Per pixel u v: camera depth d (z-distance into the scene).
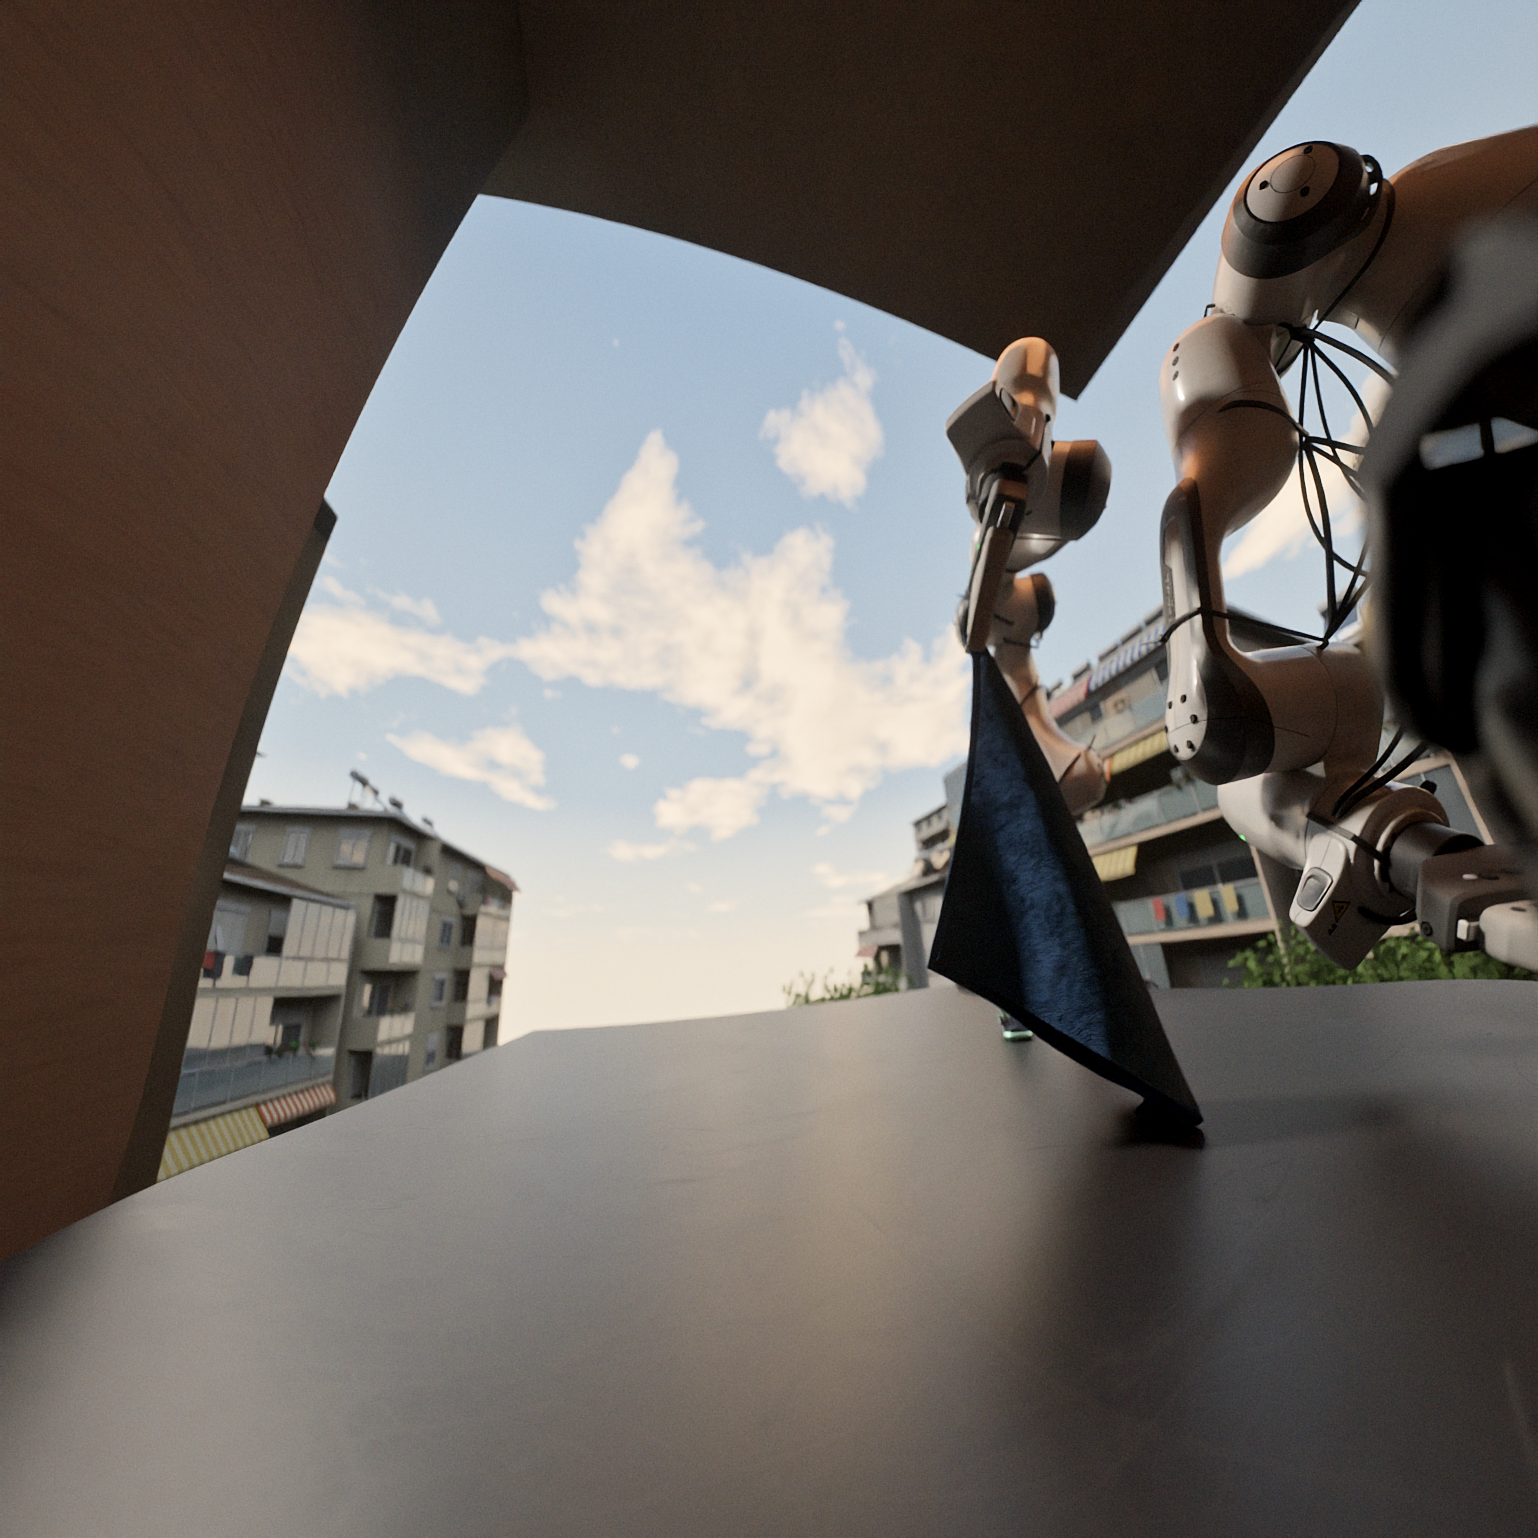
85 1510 0.083
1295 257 0.298
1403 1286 0.105
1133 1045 0.248
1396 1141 0.166
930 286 1.366
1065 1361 0.118
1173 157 1.034
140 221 0.254
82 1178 0.242
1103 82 0.924
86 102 0.234
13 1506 0.087
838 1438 0.106
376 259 0.520
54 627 0.228
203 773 0.347
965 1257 0.175
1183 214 1.147
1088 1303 0.138
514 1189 0.252
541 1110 0.403
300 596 1.790
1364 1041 0.286
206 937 1.340
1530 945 0.164
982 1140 0.282
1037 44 0.879
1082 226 1.208
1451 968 6.388
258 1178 0.223
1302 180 0.275
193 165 0.279
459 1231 0.204
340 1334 0.128
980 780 0.351
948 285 1.364
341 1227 0.192
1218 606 0.346
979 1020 0.685
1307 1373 0.091
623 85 0.924
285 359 0.400
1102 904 0.286
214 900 1.381
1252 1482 0.074
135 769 0.281
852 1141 0.306
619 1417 0.114
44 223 0.220
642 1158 0.299
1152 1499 0.077
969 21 0.855
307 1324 0.129
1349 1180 0.154
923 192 1.157
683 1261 0.189
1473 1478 0.072
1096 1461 0.088
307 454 0.453
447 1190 0.245
